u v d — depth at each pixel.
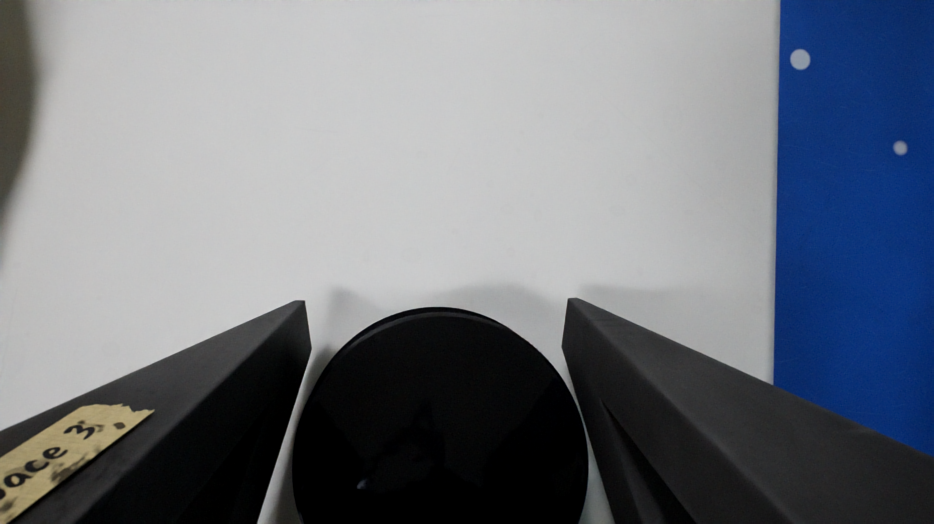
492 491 0.079
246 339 0.079
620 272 0.109
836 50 0.423
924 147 0.422
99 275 0.104
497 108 0.114
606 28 0.118
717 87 0.117
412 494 0.079
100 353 0.101
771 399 0.062
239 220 0.107
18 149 0.107
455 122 0.113
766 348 0.108
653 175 0.113
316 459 0.079
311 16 0.115
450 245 0.108
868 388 0.395
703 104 0.116
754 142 0.116
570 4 0.119
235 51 0.113
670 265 0.110
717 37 0.119
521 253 0.109
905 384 0.397
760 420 0.058
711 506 0.055
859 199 0.418
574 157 0.113
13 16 0.112
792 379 0.393
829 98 0.422
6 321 0.102
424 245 0.108
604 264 0.109
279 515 0.098
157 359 0.102
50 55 0.111
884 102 0.423
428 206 0.109
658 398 0.065
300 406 0.102
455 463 0.080
